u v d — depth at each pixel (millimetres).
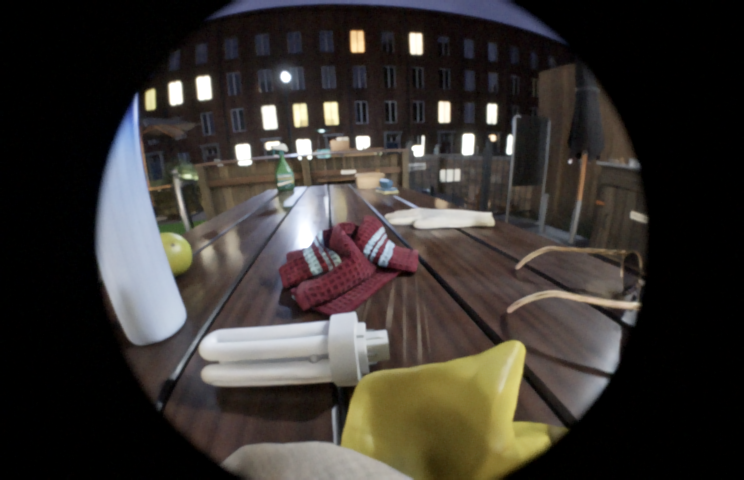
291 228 567
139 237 178
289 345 146
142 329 185
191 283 315
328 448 88
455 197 5333
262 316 240
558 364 159
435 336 202
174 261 308
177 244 317
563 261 320
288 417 137
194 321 232
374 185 1258
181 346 195
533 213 3259
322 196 1070
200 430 122
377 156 2747
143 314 184
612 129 1963
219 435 121
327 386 159
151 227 192
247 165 2528
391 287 284
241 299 272
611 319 199
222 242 491
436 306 243
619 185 1585
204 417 132
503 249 377
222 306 269
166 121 4034
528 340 187
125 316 176
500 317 219
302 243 457
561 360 162
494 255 357
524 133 2618
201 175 2400
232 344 148
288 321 231
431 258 360
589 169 2340
